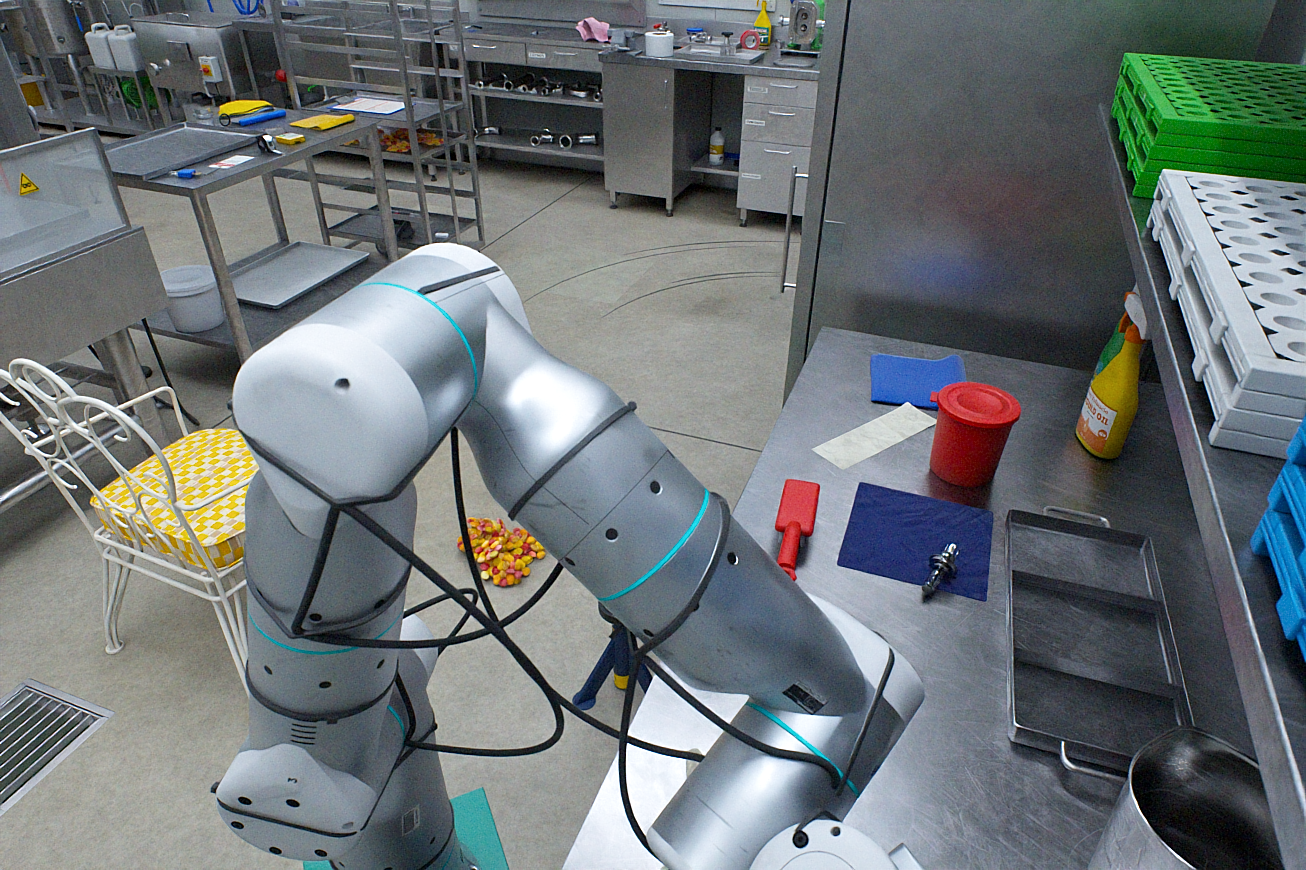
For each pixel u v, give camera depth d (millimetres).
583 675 2162
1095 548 1244
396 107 3850
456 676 2152
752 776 547
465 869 946
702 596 519
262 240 4651
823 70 1680
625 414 523
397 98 3986
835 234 1846
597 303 4039
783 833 504
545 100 5226
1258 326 563
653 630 532
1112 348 1509
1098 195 1626
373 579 529
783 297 4132
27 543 2547
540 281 4245
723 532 531
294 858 679
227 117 3463
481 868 996
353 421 415
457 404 481
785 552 1131
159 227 4792
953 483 1373
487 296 519
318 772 621
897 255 1825
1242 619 426
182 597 2369
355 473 433
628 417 524
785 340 3748
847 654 567
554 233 4815
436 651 803
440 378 459
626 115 4802
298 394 415
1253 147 921
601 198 5350
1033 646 1082
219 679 2132
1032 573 1163
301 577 507
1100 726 981
